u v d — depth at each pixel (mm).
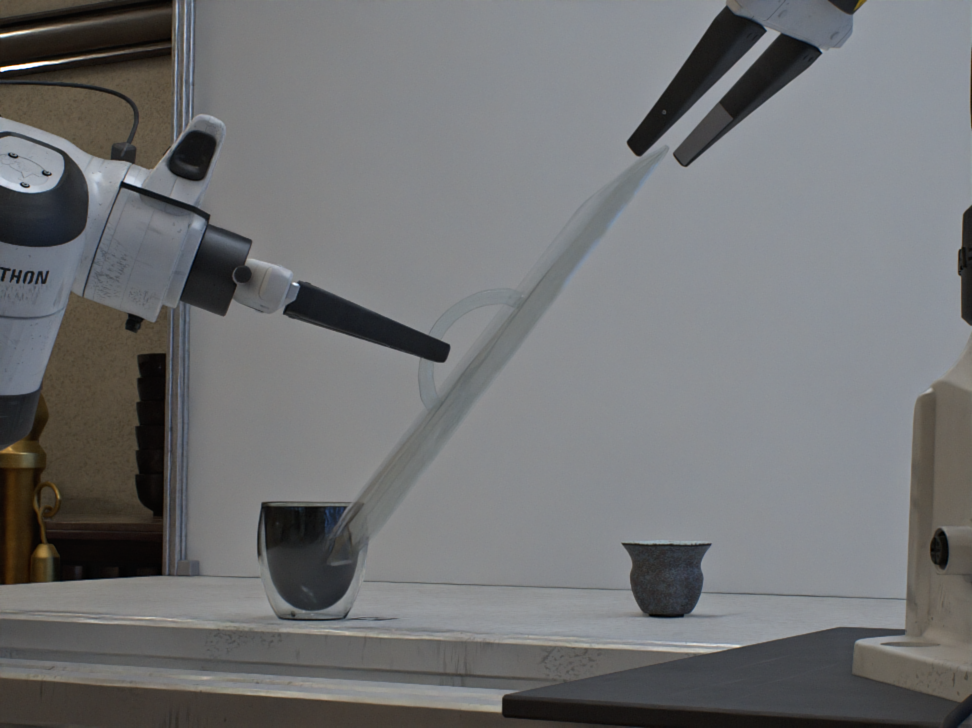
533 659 738
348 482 2053
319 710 540
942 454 550
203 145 1132
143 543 2387
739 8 1023
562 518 1928
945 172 1763
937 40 1775
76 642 847
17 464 2220
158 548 2380
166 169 1127
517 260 1972
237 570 2115
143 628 830
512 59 1990
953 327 1751
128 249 1114
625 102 1925
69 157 1082
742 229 1856
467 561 1977
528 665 739
